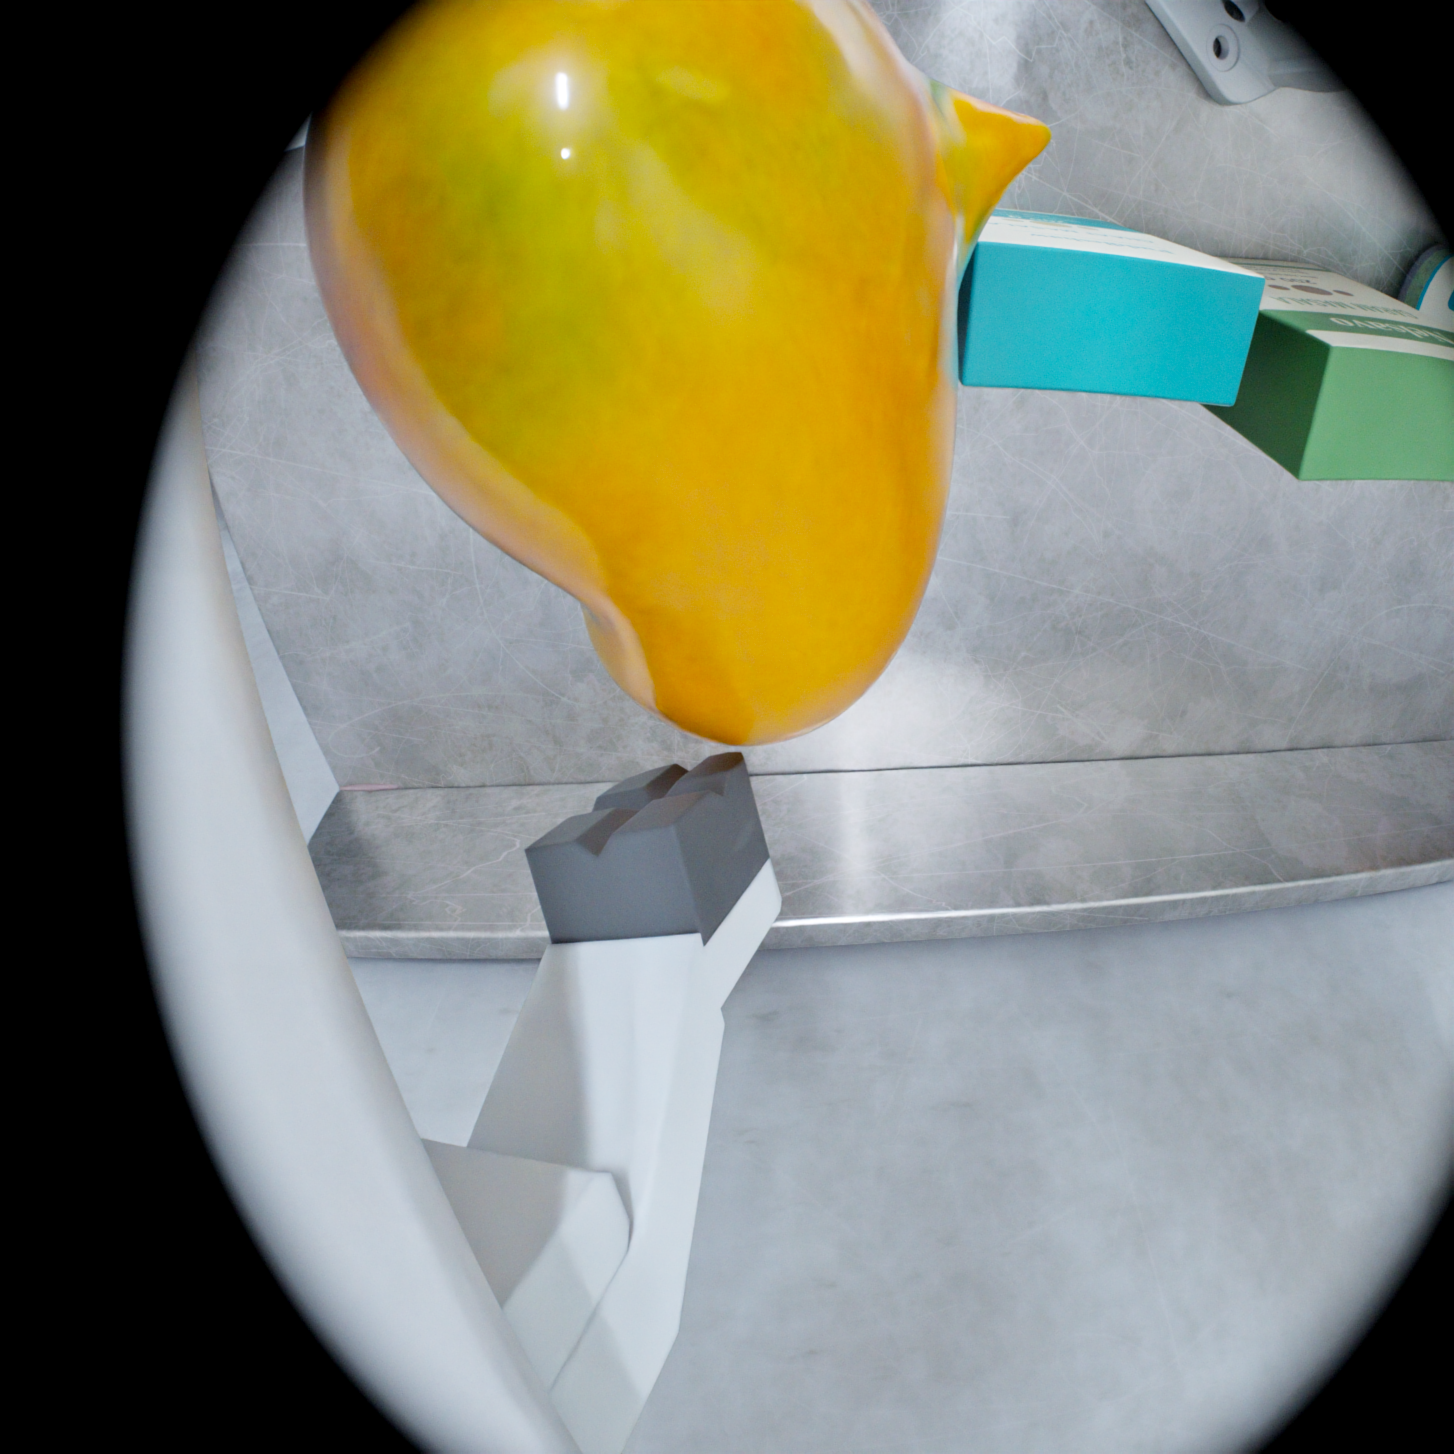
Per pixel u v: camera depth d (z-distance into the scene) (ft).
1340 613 1.262
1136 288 0.552
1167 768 1.409
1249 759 1.431
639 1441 0.703
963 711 1.329
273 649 1.868
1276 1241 0.850
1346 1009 1.103
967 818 1.302
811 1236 0.882
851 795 1.342
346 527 1.026
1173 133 0.814
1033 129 0.244
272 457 0.946
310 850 1.204
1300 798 1.346
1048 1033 1.095
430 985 1.126
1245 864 1.222
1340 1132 0.951
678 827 0.174
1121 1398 0.735
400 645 1.155
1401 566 1.209
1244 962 1.183
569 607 1.144
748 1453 0.703
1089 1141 0.970
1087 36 0.751
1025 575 1.174
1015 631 1.236
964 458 1.054
